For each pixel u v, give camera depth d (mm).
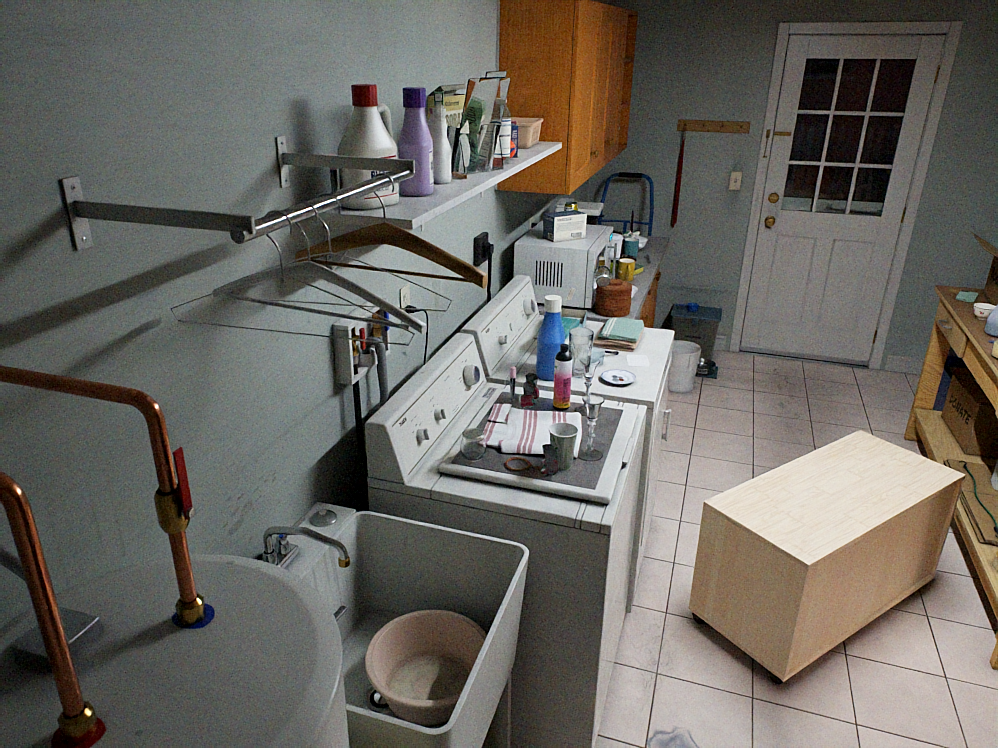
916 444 4037
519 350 2826
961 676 2567
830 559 2378
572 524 1844
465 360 2422
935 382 3918
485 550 1859
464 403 2371
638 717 2397
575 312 3084
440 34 2379
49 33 1068
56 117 1095
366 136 1684
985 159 4342
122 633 1036
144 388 1337
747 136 4694
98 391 940
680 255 5103
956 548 3212
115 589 1122
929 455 3682
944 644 2702
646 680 2535
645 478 2552
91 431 1235
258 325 1642
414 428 2050
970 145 4339
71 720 866
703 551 2642
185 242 1387
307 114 1717
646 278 3712
